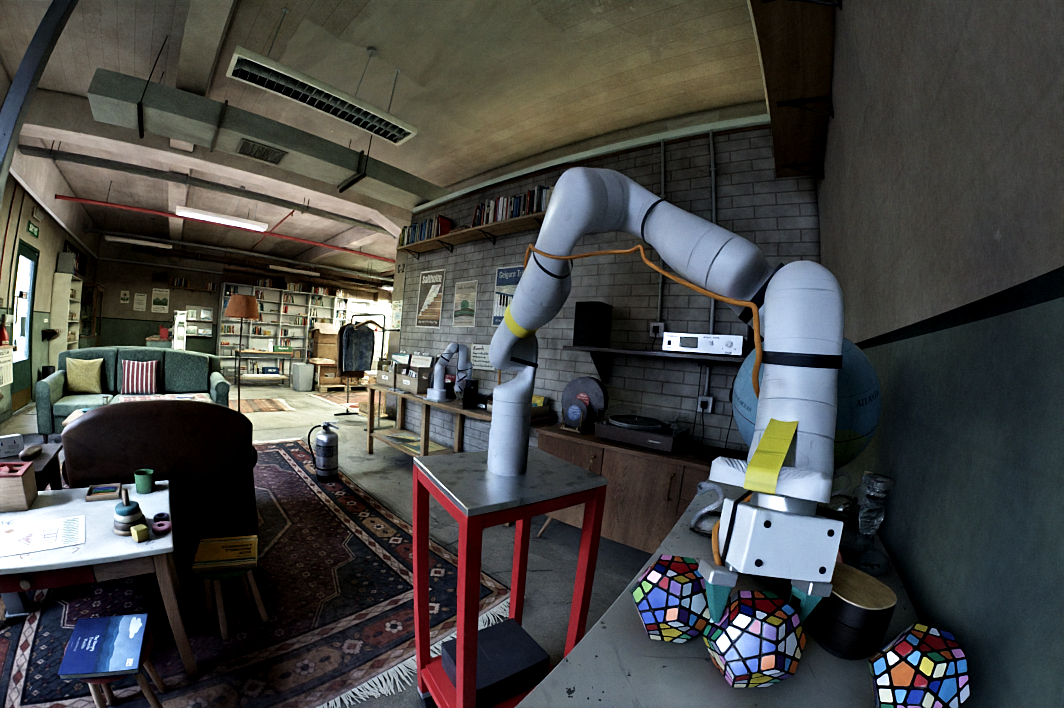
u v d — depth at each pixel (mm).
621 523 1732
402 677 978
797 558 218
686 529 499
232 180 3981
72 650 397
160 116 1662
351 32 1845
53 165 2396
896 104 366
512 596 1054
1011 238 162
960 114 202
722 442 1844
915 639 147
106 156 2692
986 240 202
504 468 790
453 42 2014
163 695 601
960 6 134
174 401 1114
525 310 640
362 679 934
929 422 325
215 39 1387
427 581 858
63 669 338
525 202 2526
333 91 1836
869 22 369
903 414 419
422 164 3892
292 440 3462
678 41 1815
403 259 5029
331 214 4614
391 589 1462
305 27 1730
